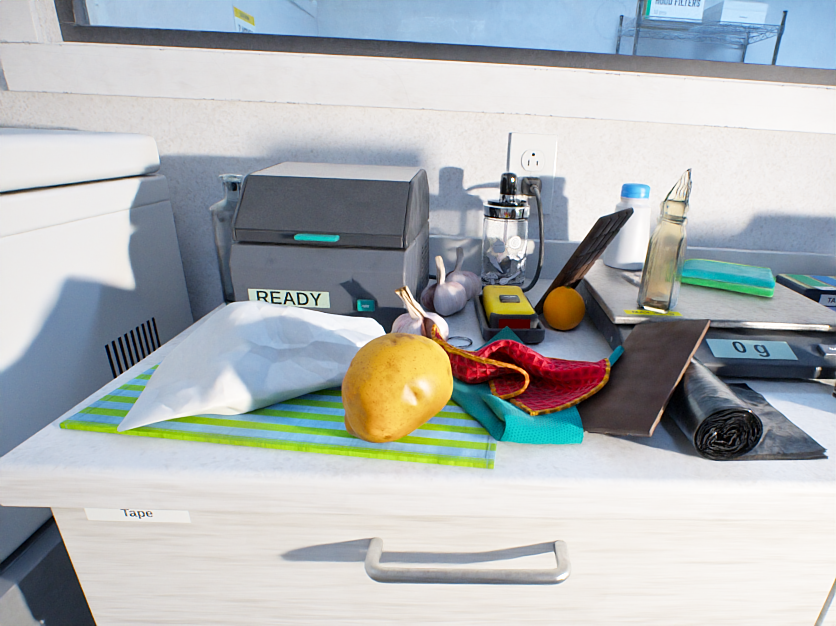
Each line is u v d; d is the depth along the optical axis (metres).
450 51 0.741
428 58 0.744
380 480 0.339
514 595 0.418
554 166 0.777
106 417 0.379
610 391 0.417
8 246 0.453
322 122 0.747
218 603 0.413
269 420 0.387
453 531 0.388
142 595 0.407
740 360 0.496
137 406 0.378
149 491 0.335
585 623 0.435
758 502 0.355
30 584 0.463
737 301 0.593
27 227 0.472
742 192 0.806
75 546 0.384
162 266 0.689
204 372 0.389
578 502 0.349
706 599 0.428
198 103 0.731
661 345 0.449
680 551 0.404
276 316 0.420
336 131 0.753
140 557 0.390
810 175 0.798
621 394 0.407
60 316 0.515
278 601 0.413
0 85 0.713
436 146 0.766
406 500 0.344
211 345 0.403
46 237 0.494
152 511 0.372
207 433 0.367
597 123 0.759
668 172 0.791
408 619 0.426
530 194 0.764
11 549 0.465
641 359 0.441
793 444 0.395
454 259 0.809
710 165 0.788
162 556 0.391
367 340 0.453
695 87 0.732
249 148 0.758
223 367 0.385
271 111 0.739
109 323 0.588
